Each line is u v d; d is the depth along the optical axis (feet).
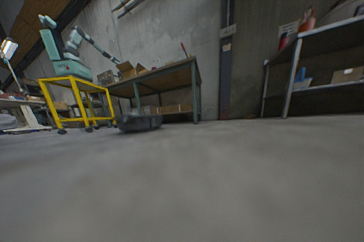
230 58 4.003
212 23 4.287
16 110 6.974
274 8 3.508
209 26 4.355
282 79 3.915
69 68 3.224
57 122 3.322
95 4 6.286
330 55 3.314
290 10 3.384
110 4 5.889
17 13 10.120
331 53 3.296
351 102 3.409
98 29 6.722
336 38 2.608
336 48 3.068
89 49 7.555
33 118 6.216
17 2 9.588
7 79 15.682
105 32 6.567
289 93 2.836
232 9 3.597
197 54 4.828
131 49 6.157
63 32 8.180
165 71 3.402
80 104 3.169
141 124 2.197
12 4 10.028
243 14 3.847
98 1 6.146
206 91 5.125
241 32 4.007
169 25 4.962
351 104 3.421
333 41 2.721
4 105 6.235
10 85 17.258
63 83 3.422
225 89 4.367
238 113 4.830
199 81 4.453
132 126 2.142
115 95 5.915
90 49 7.514
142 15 5.342
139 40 5.793
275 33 3.658
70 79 2.973
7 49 6.964
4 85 17.591
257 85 4.263
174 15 4.760
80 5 6.545
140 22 5.486
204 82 5.046
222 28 3.848
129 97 6.941
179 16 4.691
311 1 3.174
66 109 10.793
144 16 5.315
